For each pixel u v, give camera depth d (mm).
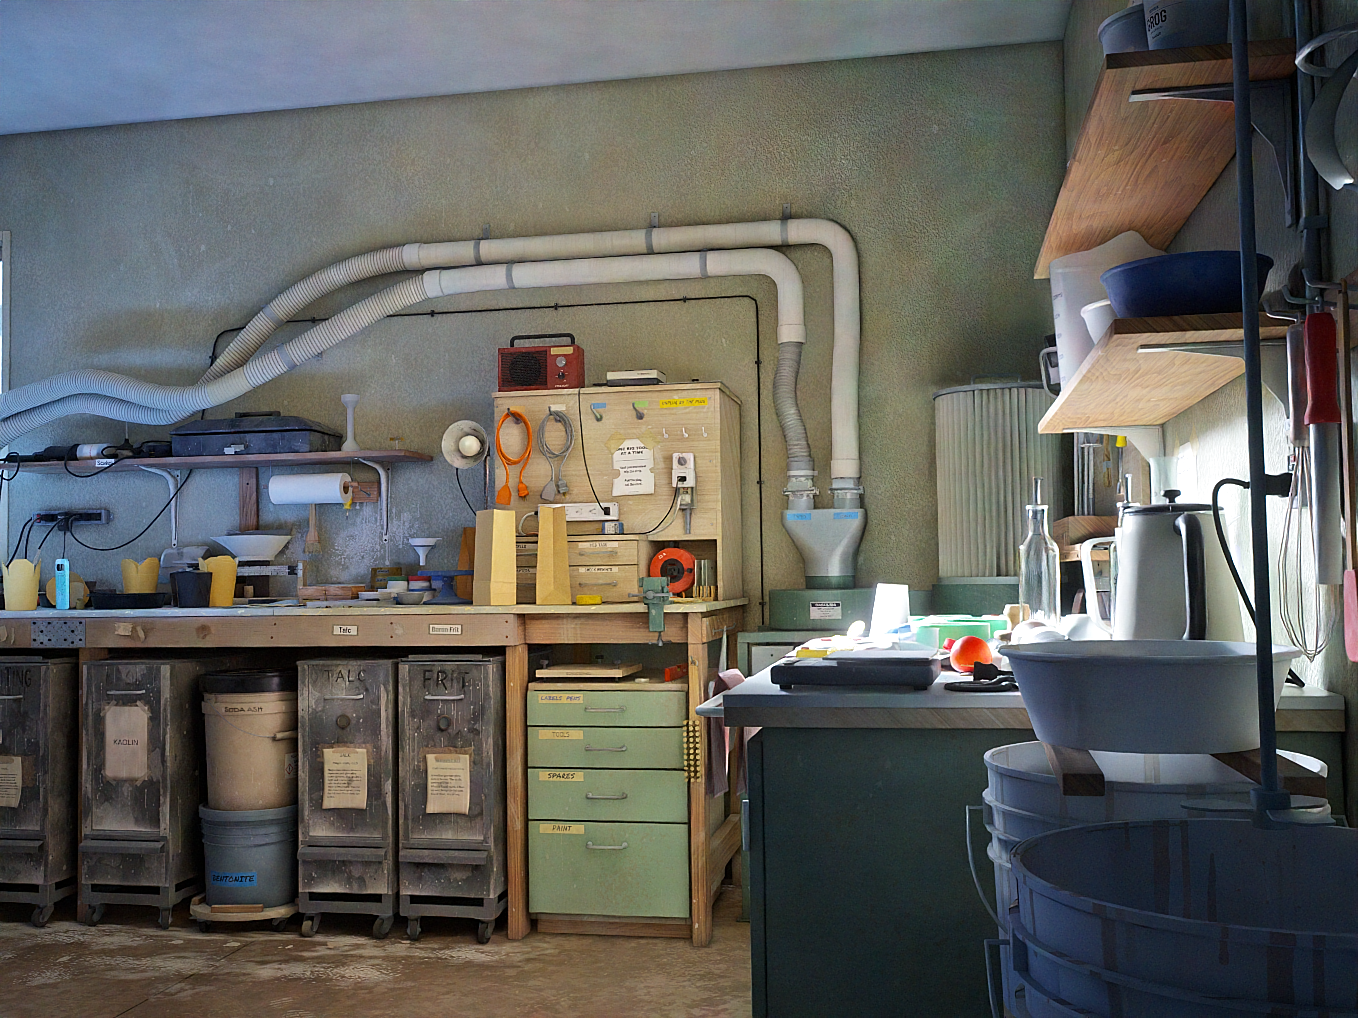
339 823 3625
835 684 1581
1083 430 2540
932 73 4225
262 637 3703
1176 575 1548
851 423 3922
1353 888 863
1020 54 4174
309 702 3656
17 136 4869
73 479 4760
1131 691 1095
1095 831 894
